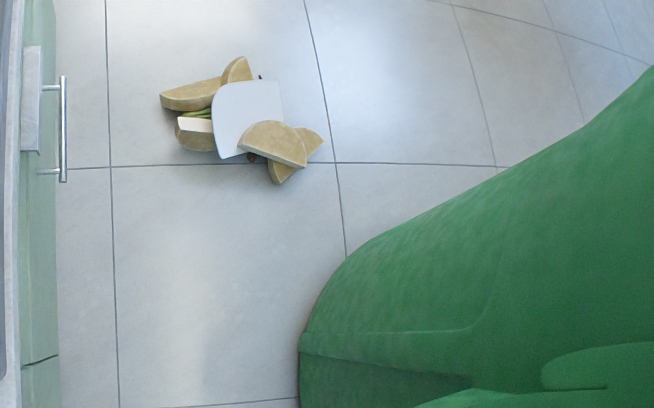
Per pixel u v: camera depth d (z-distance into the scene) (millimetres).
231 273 949
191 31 1030
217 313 938
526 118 1000
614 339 192
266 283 945
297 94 1005
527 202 342
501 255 354
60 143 711
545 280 279
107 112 1001
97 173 981
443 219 567
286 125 919
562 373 203
